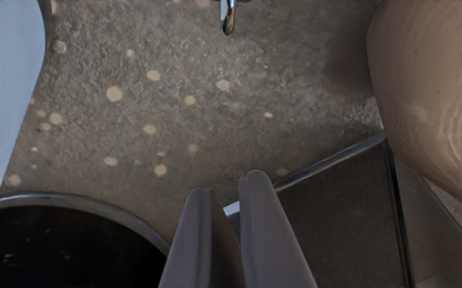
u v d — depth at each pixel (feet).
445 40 0.572
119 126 0.890
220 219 0.294
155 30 0.803
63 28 0.804
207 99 0.861
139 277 0.936
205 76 0.840
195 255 0.262
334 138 0.894
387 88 0.661
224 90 0.852
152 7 0.785
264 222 0.264
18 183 0.956
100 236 0.934
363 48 0.811
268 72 0.835
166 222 0.995
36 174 0.945
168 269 0.261
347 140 0.896
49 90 0.858
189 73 0.838
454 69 0.578
